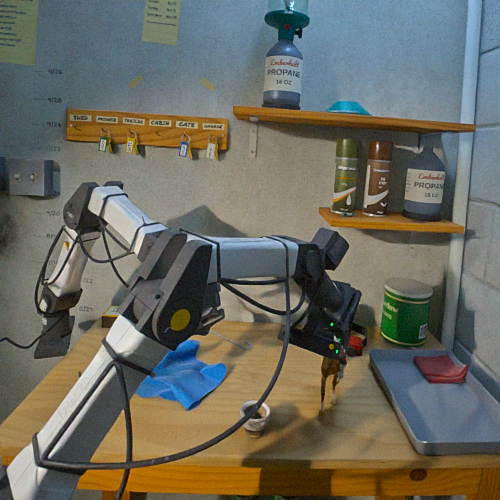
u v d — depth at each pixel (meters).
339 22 1.047
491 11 0.964
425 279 1.135
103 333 0.967
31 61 1.016
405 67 1.068
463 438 0.669
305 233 1.103
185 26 1.028
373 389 0.811
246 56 1.044
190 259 0.431
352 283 1.125
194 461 0.600
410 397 0.782
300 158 1.080
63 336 0.909
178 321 0.429
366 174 1.022
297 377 0.840
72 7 1.008
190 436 0.642
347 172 0.988
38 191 1.007
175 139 1.042
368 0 1.045
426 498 1.058
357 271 1.122
